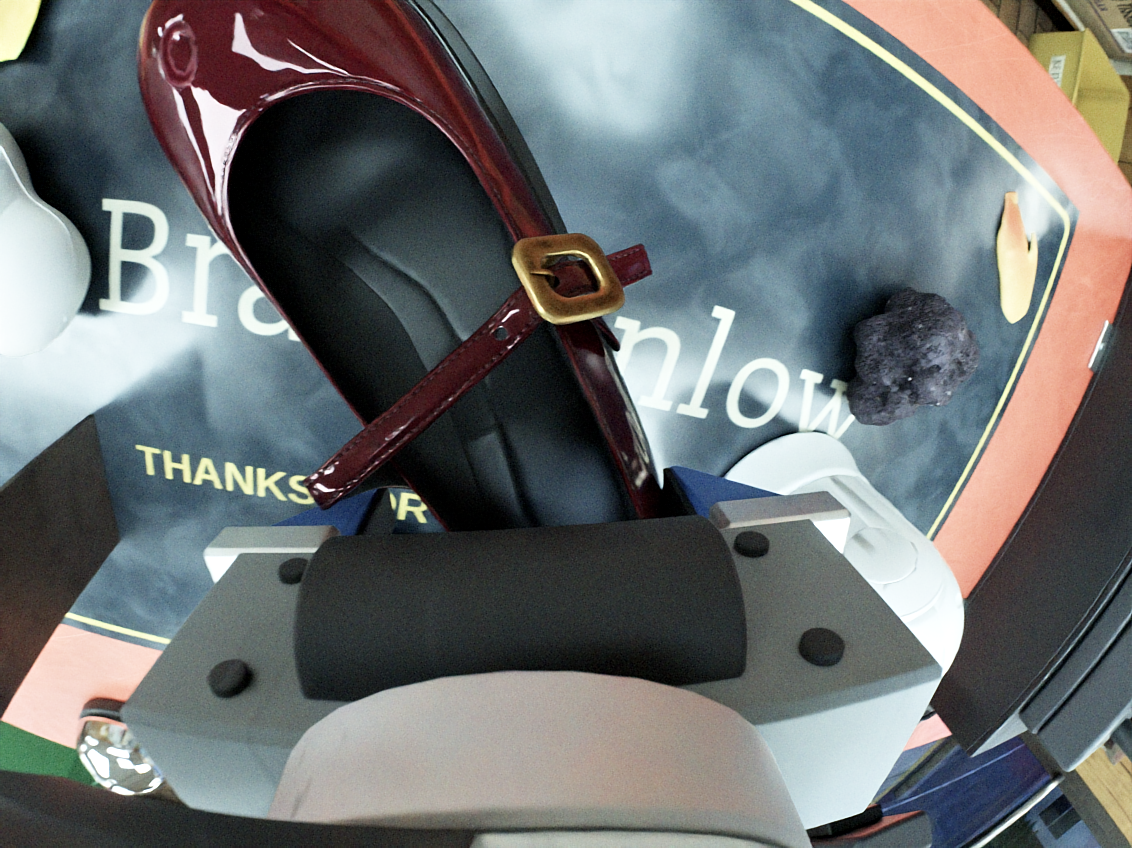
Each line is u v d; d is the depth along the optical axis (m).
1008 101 0.173
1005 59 0.162
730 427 0.229
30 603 0.132
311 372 0.187
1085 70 0.861
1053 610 0.274
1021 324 0.234
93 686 0.249
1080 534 0.265
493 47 0.146
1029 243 0.210
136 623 0.228
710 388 0.218
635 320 0.199
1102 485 0.253
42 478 0.142
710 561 0.061
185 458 0.193
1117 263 0.230
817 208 0.188
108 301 0.158
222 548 0.096
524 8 0.141
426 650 0.056
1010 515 0.318
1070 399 0.276
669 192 0.178
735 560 0.080
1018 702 0.279
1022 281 0.213
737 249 0.192
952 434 0.260
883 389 0.201
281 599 0.075
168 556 0.212
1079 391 0.275
